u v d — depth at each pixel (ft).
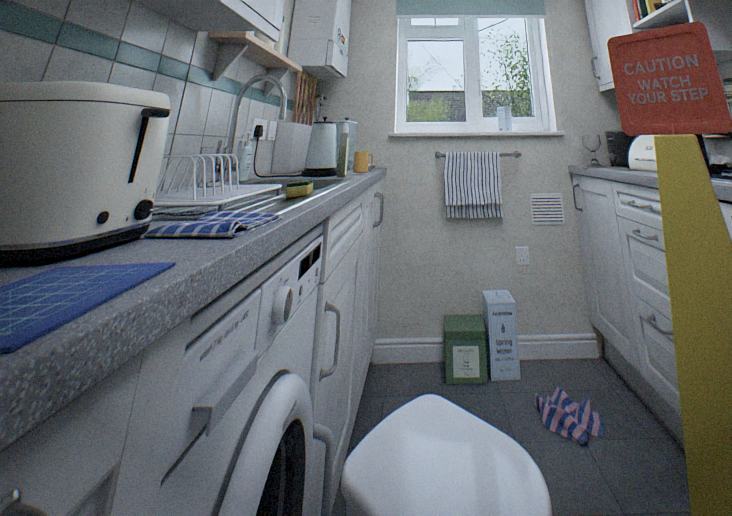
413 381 5.836
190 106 3.857
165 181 3.485
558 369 6.112
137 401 1.030
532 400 5.373
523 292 6.780
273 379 2.120
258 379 1.877
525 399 5.396
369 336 5.381
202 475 1.404
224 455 1.558
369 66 8.154
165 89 3.484
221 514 1.478
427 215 7.173
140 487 1.042
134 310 0.972
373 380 5.871
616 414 5.078
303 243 2.555
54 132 1.422
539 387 5.661
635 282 5.189
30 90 1.491
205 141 4.120
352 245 4.120
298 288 2.438
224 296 1.563
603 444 4.571
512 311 6.165
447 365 5.838
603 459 4.353
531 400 5.374
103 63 2.811
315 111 7.792
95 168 1.452
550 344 6.485
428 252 6.960
